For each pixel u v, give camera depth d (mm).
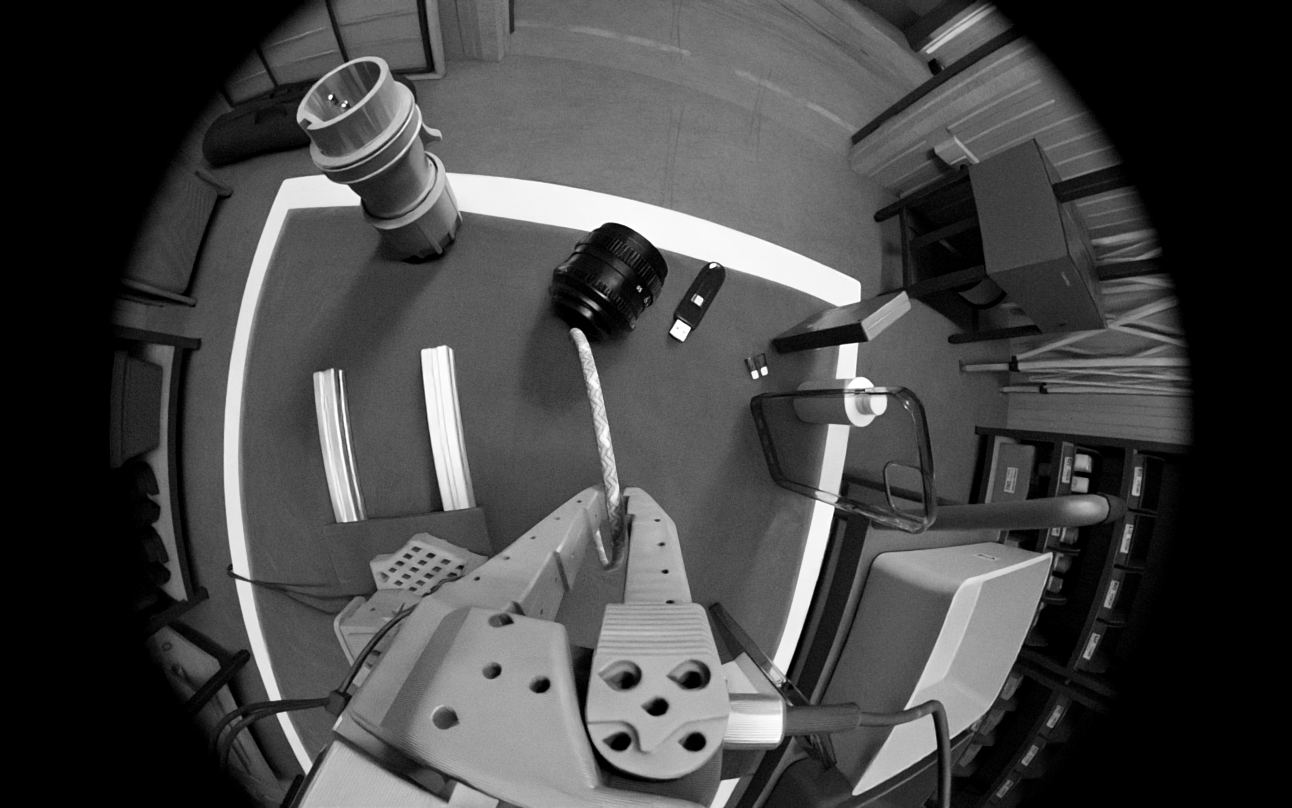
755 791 404
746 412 306
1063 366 846
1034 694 902
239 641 717
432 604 66
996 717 886
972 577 276
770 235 1107
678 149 1016
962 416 1411
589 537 114
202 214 505
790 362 312
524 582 80
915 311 1290
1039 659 790
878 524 368
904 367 1281
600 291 208
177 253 452
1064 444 957
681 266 285
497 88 856
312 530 226
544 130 913
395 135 109
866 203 1207
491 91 853
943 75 617
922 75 1360
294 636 218
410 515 228
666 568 84
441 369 230
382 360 236
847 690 371
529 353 263
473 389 255
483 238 247
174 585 527
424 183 163
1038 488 1209
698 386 295
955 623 486
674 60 985
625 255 209
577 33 889
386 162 118
